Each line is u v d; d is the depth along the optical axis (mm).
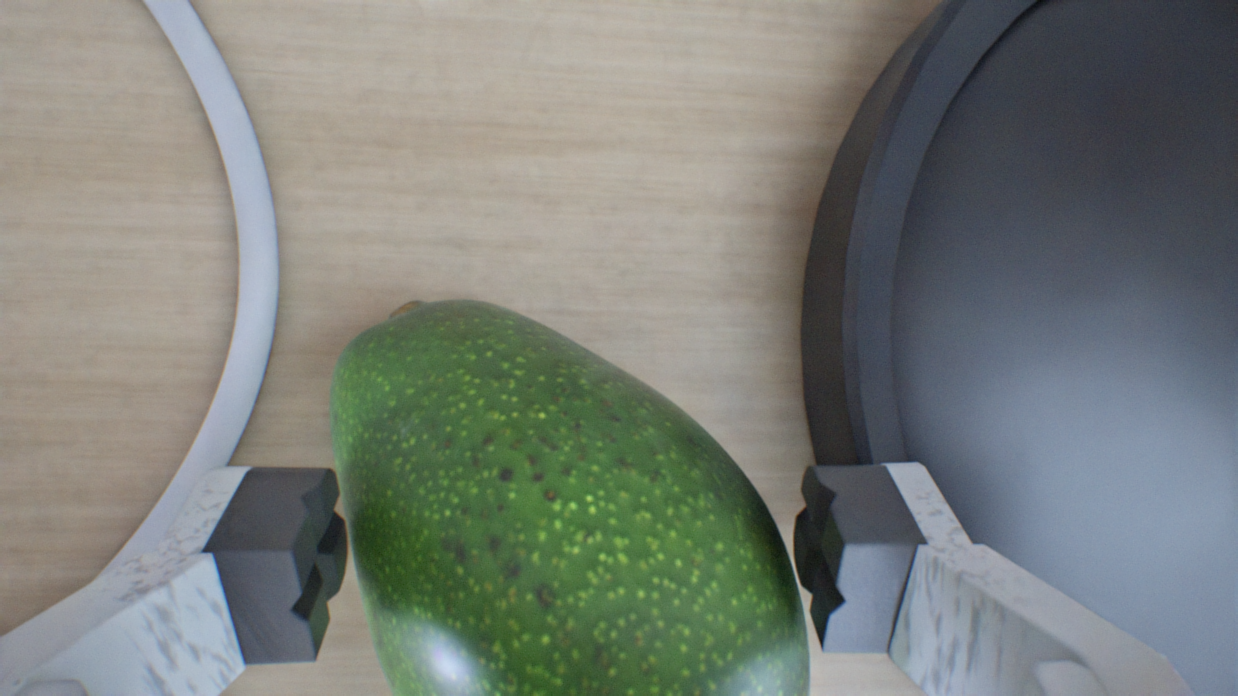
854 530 93
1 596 134
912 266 141
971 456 140
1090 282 144
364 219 145
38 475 136
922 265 141
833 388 137
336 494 105
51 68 140
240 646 95
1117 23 148
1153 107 148
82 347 138
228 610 91
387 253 145
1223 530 145
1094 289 144
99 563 137
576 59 151
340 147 145
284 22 145
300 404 142
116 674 80
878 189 134
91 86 140
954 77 141
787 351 153
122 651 80
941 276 141
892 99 135
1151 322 145
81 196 139
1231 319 147
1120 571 142
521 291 148
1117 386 144
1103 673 75
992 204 143
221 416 134
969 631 88
